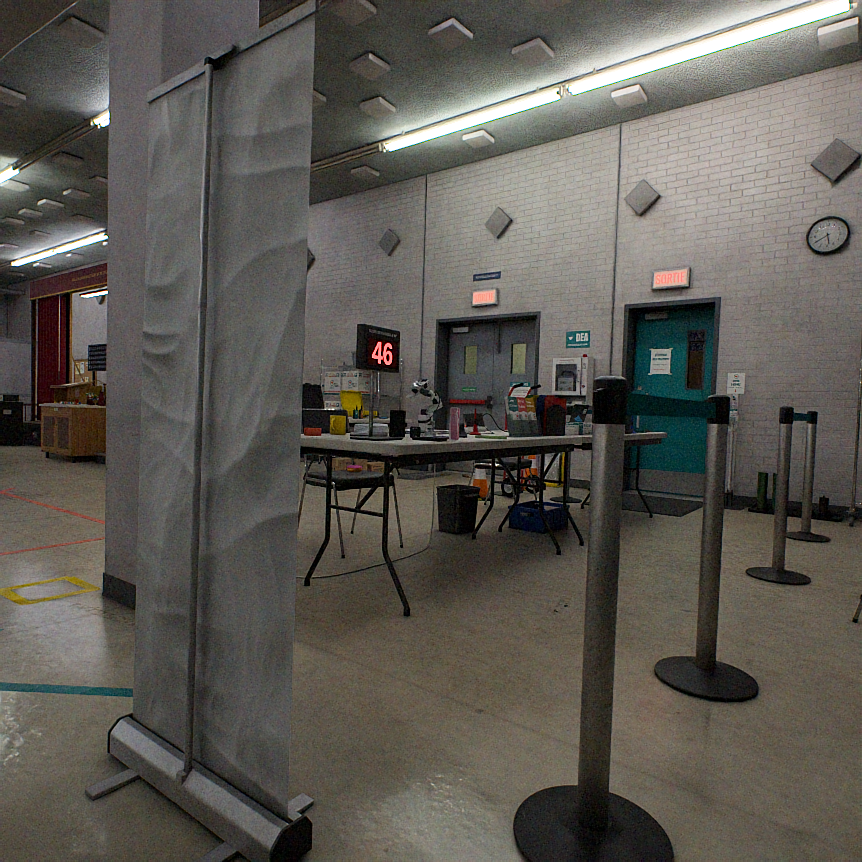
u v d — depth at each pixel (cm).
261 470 120.6
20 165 819.4
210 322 131.4
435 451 256.8
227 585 127.4
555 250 730.7
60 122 721.6
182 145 138.2
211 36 251.4
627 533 449.8
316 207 983.1
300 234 113.8
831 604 290.8
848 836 128.3
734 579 330.5
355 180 877.1
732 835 127.5
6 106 685.9
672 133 647.1
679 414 162.4
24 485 597.0
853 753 160.5
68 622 236.6
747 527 490.3
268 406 119.3
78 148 795.1
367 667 204.2
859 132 549.0
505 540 412.1
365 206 917.8
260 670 120.6
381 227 898.9
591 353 705.1
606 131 690.6
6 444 1059.6
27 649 210.1
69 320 1105.1
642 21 503.4
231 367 126.7
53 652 208.3
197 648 134.1
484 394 823.0
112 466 264.6
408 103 650.9
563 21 506.6
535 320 775.0
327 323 971.4
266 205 119.9
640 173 668.1
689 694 191.7
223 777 128.1
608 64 566.8
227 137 127.8
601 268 696.5
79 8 509.4
